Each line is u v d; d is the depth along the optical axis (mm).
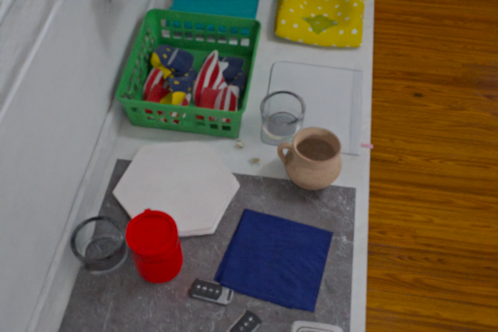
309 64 1311
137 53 1205
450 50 2642
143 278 987
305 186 1063
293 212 1083
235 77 1248
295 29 1325
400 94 2479
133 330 947
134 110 1204
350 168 1147
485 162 2278
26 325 888
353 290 997
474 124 2390
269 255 1025
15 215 807
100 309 967
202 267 1015
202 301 978
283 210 1085
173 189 1075
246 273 1005
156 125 1178
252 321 948
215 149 1168
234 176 1095
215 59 1239
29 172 834
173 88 1189
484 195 2188
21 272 848
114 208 1081
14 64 718
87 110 1033
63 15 883
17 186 802
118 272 1006
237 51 1314
